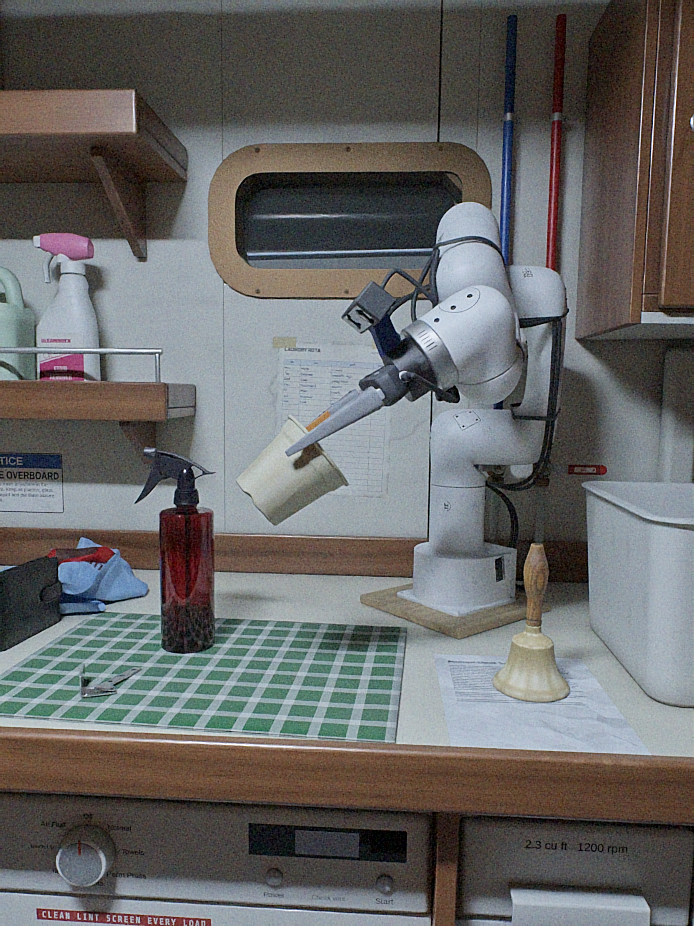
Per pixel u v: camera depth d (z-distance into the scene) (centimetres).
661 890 64.0
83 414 105.7
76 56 115.9
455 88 112.6
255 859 66.3
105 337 120.7
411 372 68.7
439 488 100.0
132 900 68.0
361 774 58.1
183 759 59.0
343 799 58.4
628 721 68.6
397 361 68.9
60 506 124.4
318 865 65.9
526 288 89.6
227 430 121.1
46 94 94.1
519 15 110.8
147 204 117.8
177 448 122.0
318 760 58.2
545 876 64.6
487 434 97.4
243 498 122.2
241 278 117.4
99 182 117.4
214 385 120.4
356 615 100.0
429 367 69.0
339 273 116.3
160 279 119.0
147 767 59.2
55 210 118.9
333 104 114.1
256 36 113.7
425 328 68.8
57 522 124.9
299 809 65.9
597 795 57.0
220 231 116.8
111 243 118.9
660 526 69.5
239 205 119.6
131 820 66.6
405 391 67.0
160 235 118.2
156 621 95.5
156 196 117.5
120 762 59.4
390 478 120.2
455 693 74.4
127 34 115.0
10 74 116.9
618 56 95.0
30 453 123.7
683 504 95.7
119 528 124.3
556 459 118.1
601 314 100.5
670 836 63.5
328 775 58.3
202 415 121.1
